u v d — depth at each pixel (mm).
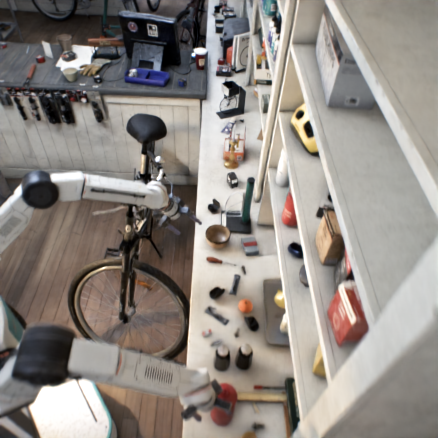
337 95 986
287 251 1354
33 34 5311
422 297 454
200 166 2244
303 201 1130
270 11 2064
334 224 899
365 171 838
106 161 3189
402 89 593
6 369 842
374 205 766
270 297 1652
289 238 1396
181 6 6238
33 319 2440
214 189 2114
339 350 821
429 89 596
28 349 727
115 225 3002
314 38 1263
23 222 1243
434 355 500
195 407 1070
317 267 968
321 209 1107
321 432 812
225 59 3188
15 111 2853
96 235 2927
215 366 1420
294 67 1336
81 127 2946
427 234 718
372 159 867
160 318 2472
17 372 710
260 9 2173
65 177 1255
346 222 732
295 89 1396
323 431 799
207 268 1748
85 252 2813
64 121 2877
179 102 2756
